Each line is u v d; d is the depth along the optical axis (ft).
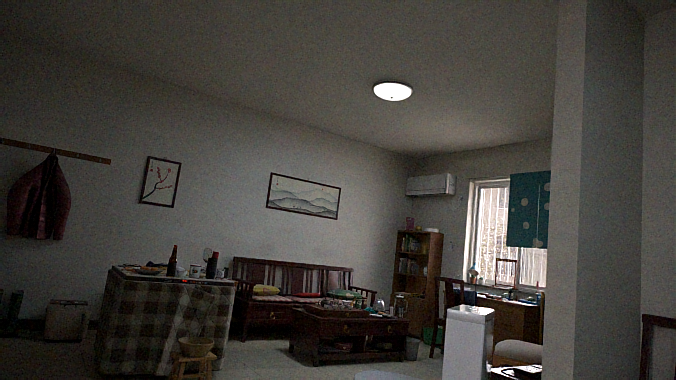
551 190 7.276
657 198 7.976
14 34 13.304
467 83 12.858
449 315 6.322
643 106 8.458
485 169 19.128
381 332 14.252
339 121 18.089
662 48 8.371
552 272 7.004
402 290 21.644
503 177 18.286
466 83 12.866
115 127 14.870
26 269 13.249
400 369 13.815
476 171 19.516
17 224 12.782
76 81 14.291
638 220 8.041
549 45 10.213
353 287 19.313
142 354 9.903
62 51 14.115
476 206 19.677
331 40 11.254
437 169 21.531
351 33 10.773
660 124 8.159
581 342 6.652
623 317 7.481
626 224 7.751
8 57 13.300
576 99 7.211
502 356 10.872
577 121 7.127
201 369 9.991
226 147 17.068
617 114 7.802
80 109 14.309
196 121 16.457
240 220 17.221
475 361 6.056
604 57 7.642
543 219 16.266
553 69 11.357
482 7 9.055
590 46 7.370
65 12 11.494
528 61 11.096
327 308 13.605
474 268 17.583
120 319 9.649
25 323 13.128
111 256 14.574
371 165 21.181
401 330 14.748
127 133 15.073
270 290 16.093
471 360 6.080
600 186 7.284
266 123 18.111
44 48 13.840
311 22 10.483
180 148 16.063
